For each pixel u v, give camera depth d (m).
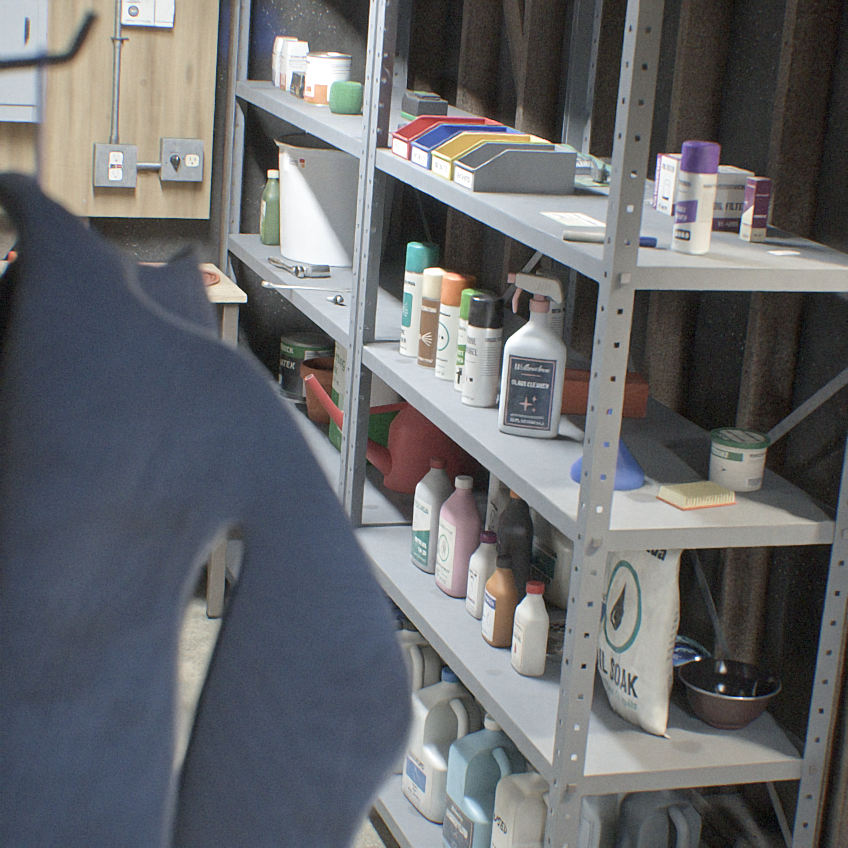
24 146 5.014
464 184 3.476
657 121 4.021
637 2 2.735
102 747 1.200
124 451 1.178
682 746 3.183
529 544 3.719
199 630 5.024
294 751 1.254
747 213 3.126
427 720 3.841
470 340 3.574
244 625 1.243
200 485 1.215
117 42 4.993
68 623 1.194
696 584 3.879
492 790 3.663
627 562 3.238
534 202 3.372
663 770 3.092
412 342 3.933
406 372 3.818
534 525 3.834
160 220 5.281
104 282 1.167
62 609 1.189
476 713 3.881
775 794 3.344
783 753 3.186
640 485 3.173
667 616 3.166
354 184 4.769
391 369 3.834
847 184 3.321
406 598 3.761
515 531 3.706
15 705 1.175
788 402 3.504
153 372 1.183
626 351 2.870
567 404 3.587
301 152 4.767
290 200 4.827
